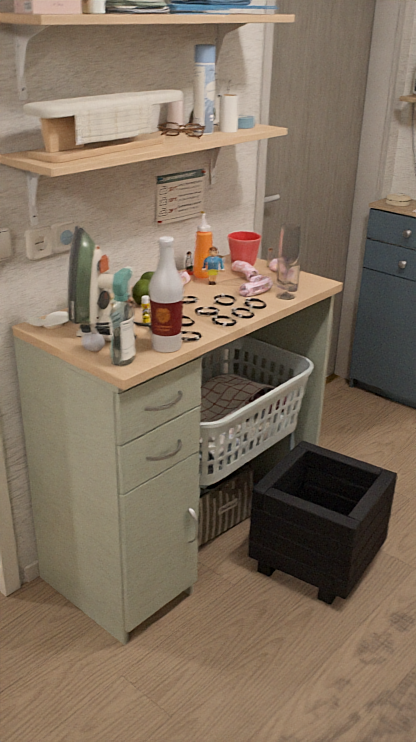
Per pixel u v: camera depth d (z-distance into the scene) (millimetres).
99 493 1922
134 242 2202
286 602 2266
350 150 3130
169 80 2099
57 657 2061
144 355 1798
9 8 1673
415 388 3270
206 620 2194
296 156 2899
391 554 2472
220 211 2452
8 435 2078
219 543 2506
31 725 1868
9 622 2173
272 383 2557
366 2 2874
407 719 1904
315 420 2529
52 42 1782
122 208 2123
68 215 1986
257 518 2286
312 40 2736
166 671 2025
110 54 1920
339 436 3138
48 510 2152
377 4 2902
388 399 3439
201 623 2183
